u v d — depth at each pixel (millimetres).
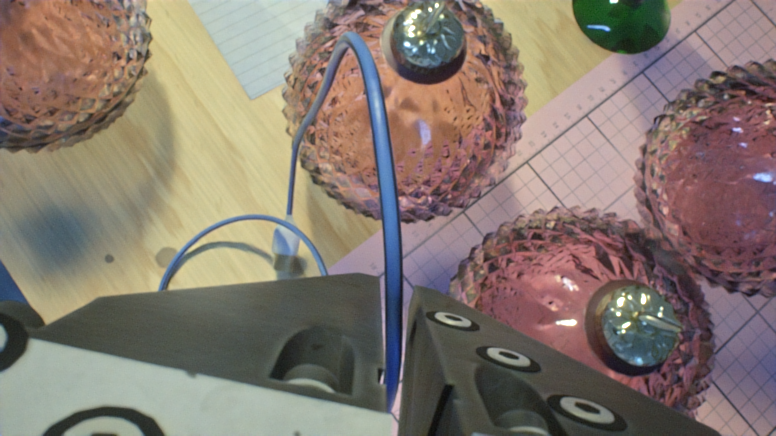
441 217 354
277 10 376
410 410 92
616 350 220
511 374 74
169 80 358
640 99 388
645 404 74
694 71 398
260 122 359
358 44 122
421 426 75
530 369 77
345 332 75
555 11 401
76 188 337
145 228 336
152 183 343
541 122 376
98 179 340
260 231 343
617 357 223
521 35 393
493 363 76
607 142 378
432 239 350
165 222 338
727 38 407
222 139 354
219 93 360
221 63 365
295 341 70
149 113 352
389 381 116
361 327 79
